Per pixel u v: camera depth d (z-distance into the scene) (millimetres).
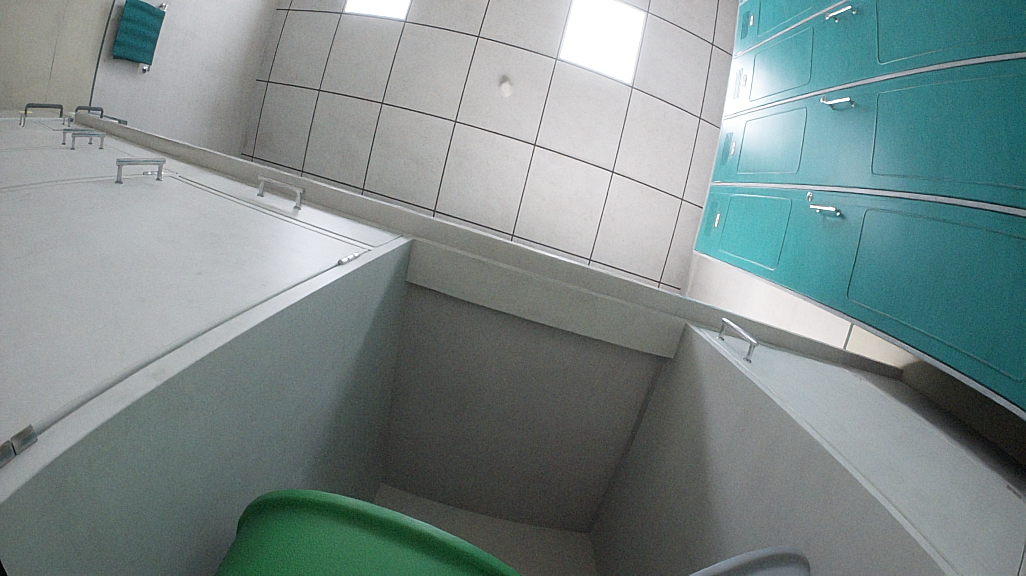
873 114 633
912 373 669
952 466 190
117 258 169
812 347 684
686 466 494
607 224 2599
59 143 303
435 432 702
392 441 707
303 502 152
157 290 172
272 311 228
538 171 2540
